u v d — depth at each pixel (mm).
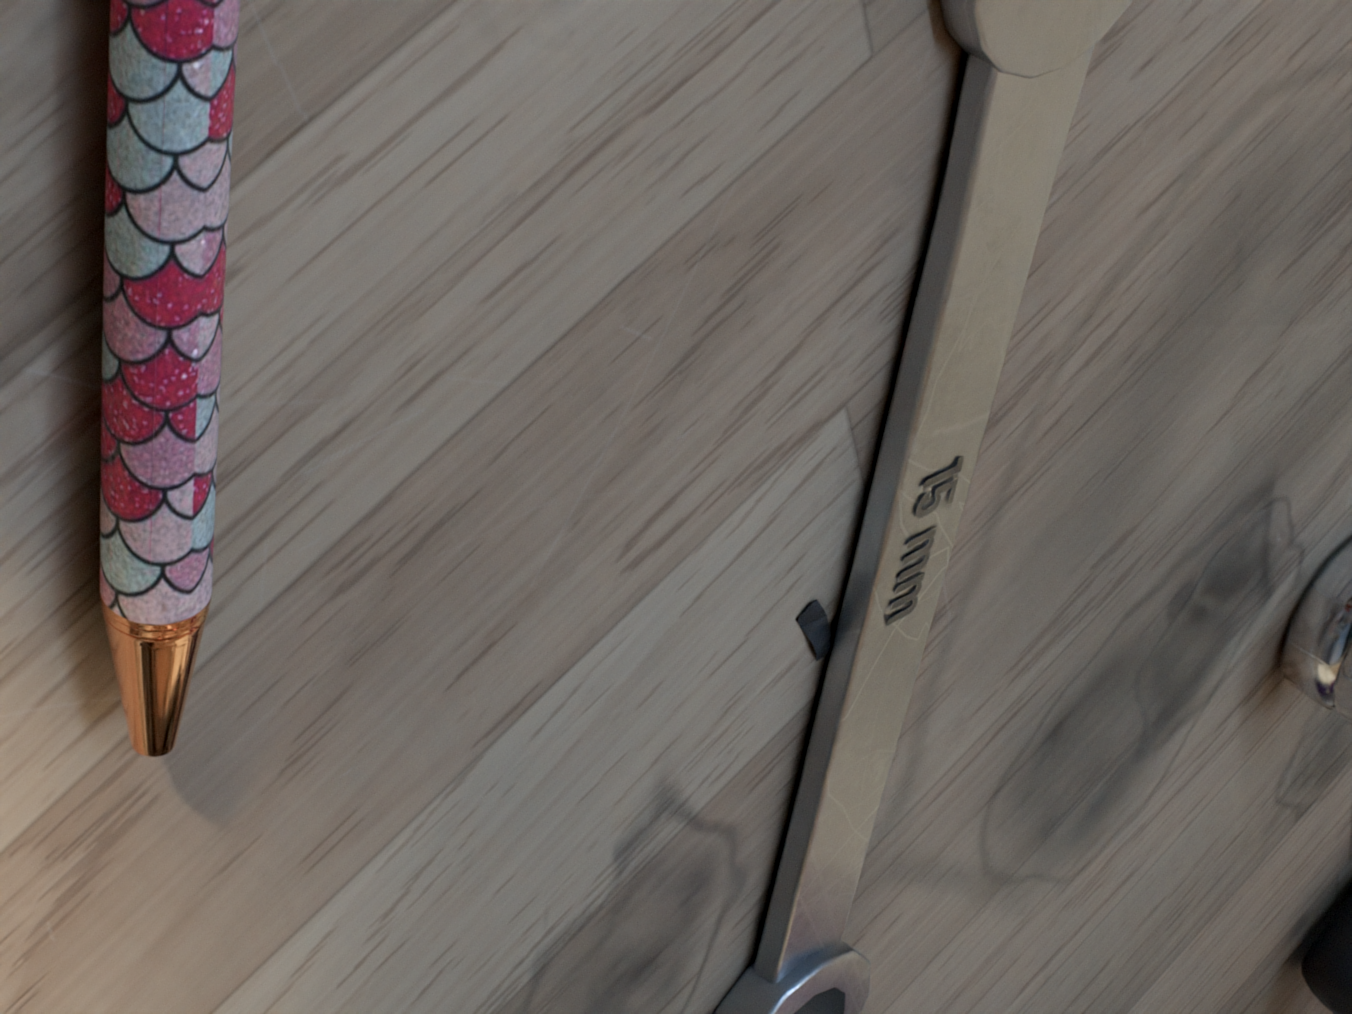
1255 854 510
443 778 290
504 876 310
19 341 212
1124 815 446
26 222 206
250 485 242
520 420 267
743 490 304
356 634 265
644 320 273
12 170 202
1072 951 462
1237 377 388
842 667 337
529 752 300
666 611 306
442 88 233
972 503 347
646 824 328
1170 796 458
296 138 223
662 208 266
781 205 280
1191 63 329
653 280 271
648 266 269
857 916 388
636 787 321
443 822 294
